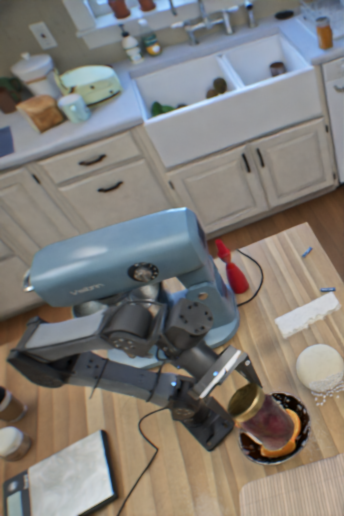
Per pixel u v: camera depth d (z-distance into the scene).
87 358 0.882
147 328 0.752
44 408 1.126
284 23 2.434
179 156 2.176
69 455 1.012
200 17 2.392
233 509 0.928
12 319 2.511
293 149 2.450
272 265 1.345
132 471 1.001
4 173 1.923
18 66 2.058
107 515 0.948
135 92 2.177
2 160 1.872
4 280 2.251
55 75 1.990
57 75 1.964
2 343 2.411
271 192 2.582
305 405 0.987
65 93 2.011
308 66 2.173
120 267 0.939
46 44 2.182
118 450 1.035
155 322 0.752
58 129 1.979
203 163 2.275
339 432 1.004
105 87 2.048
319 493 0.924
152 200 2.301
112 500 0.953
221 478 0.970
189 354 0.771
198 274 1.051
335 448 0.983
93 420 1.090
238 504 0.933
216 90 2.439
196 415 1.012
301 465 0.968
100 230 0.979
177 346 0.747
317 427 1.017
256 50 2.462
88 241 0.961
